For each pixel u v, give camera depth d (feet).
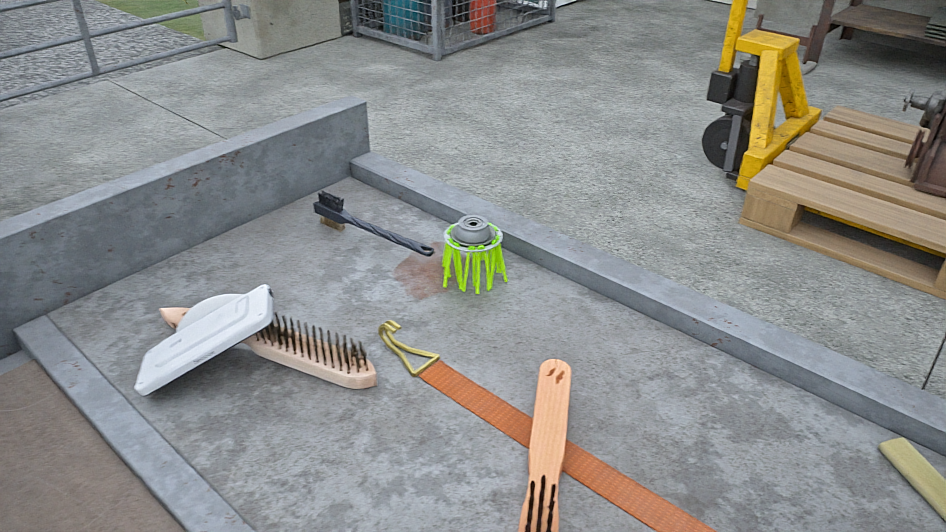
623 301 2.923
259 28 10.343
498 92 9.530
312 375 2.551
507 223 3.270
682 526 2.029
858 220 5.906
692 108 9.136
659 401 2.458
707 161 7.815
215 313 2.542
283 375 2.549
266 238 3.326
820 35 10.607
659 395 2.483
